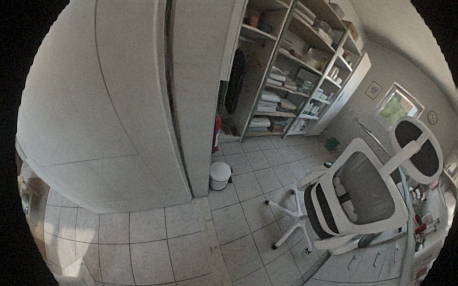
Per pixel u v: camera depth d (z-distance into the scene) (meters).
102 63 0.119
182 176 0.594
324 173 0.600
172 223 0.757
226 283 0.560
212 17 0.168
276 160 1.559
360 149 0.368
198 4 0.138
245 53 1.086
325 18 0.705
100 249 0.383
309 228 0.984
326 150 2.197
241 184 1.172
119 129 0.243
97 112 0.178
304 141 2.157
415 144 0.132
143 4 0.084
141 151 0.334
